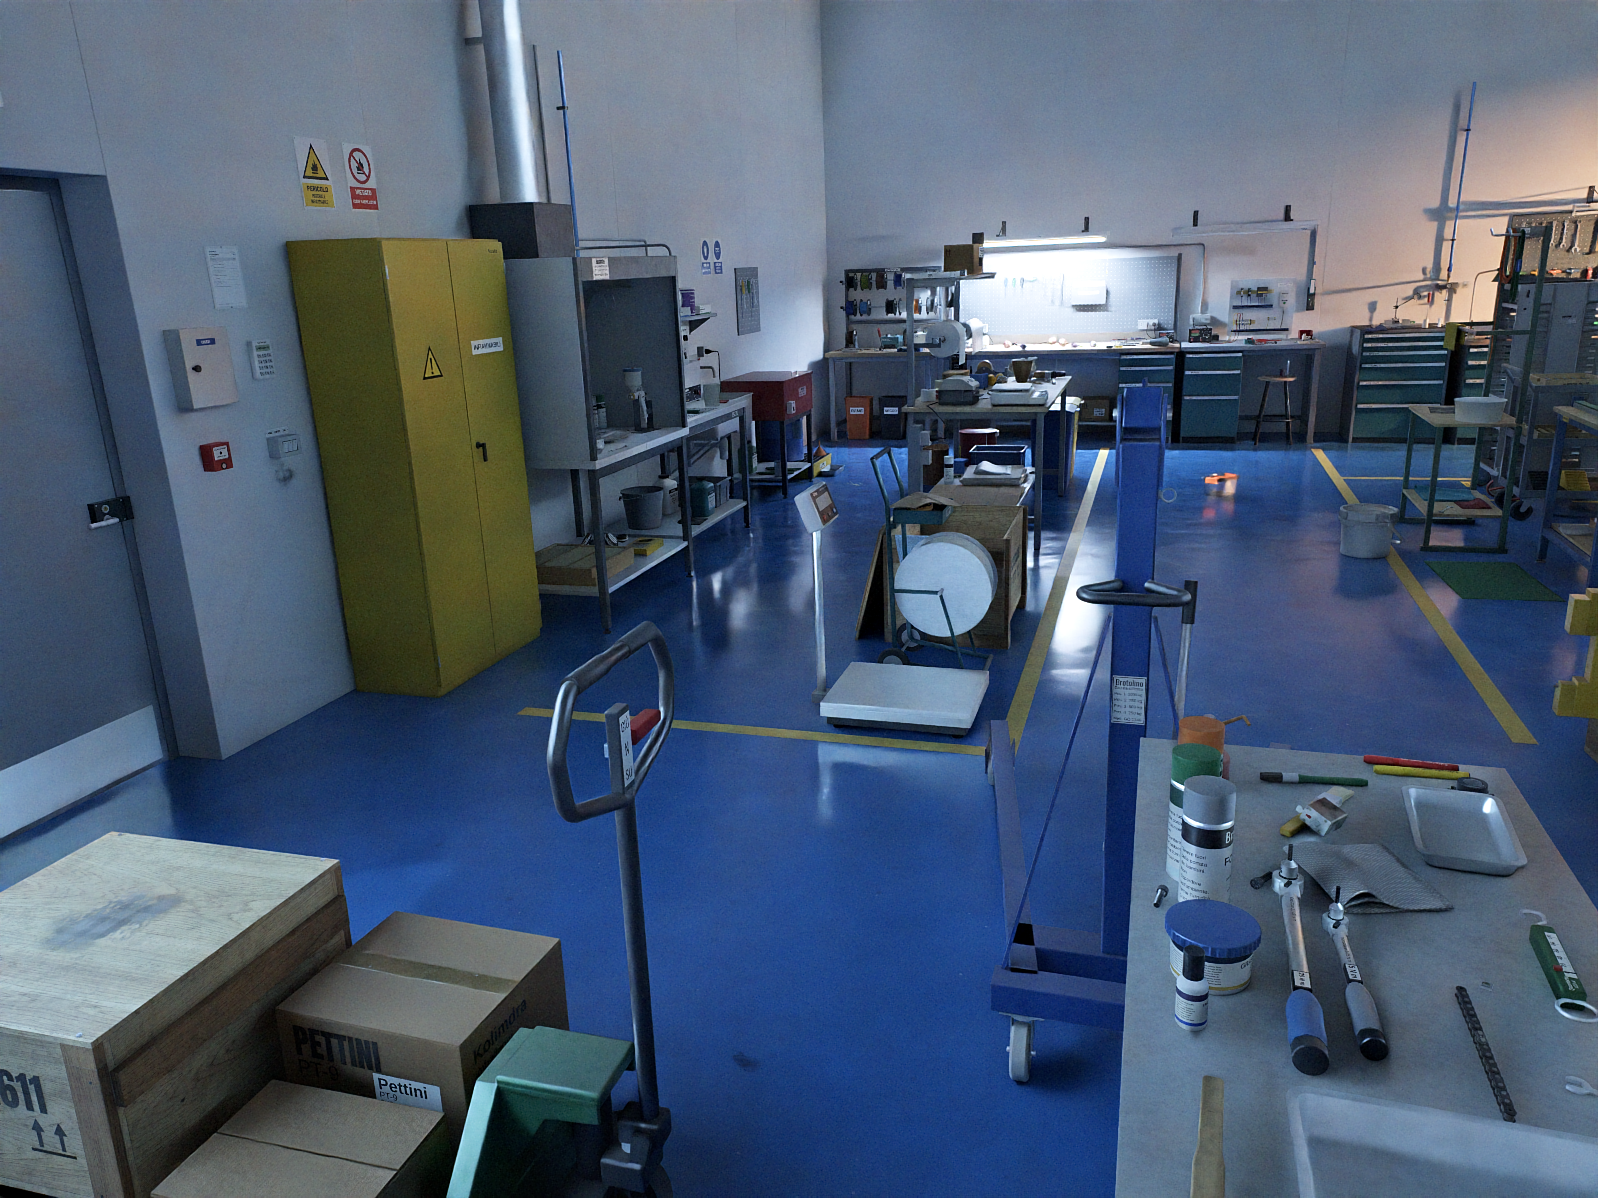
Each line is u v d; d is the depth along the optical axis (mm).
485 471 5378
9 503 3921
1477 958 1517
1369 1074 1315
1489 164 10296
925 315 12082
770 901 3403
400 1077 2208
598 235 7338
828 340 12442
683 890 3482
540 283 5503
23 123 3702
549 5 6661
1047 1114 2533
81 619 4194
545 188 6698
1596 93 9951
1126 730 2540
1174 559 6941
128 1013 2047
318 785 4313
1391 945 1549
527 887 3537
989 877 3487
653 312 6622
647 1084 2028
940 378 11477
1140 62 10867
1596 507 7792
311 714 5018
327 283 4731
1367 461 9712
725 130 9318
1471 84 10179
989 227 11656
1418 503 7139
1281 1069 1326
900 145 11696
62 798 4159
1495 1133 1169
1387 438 10507
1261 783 2018
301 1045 2276
